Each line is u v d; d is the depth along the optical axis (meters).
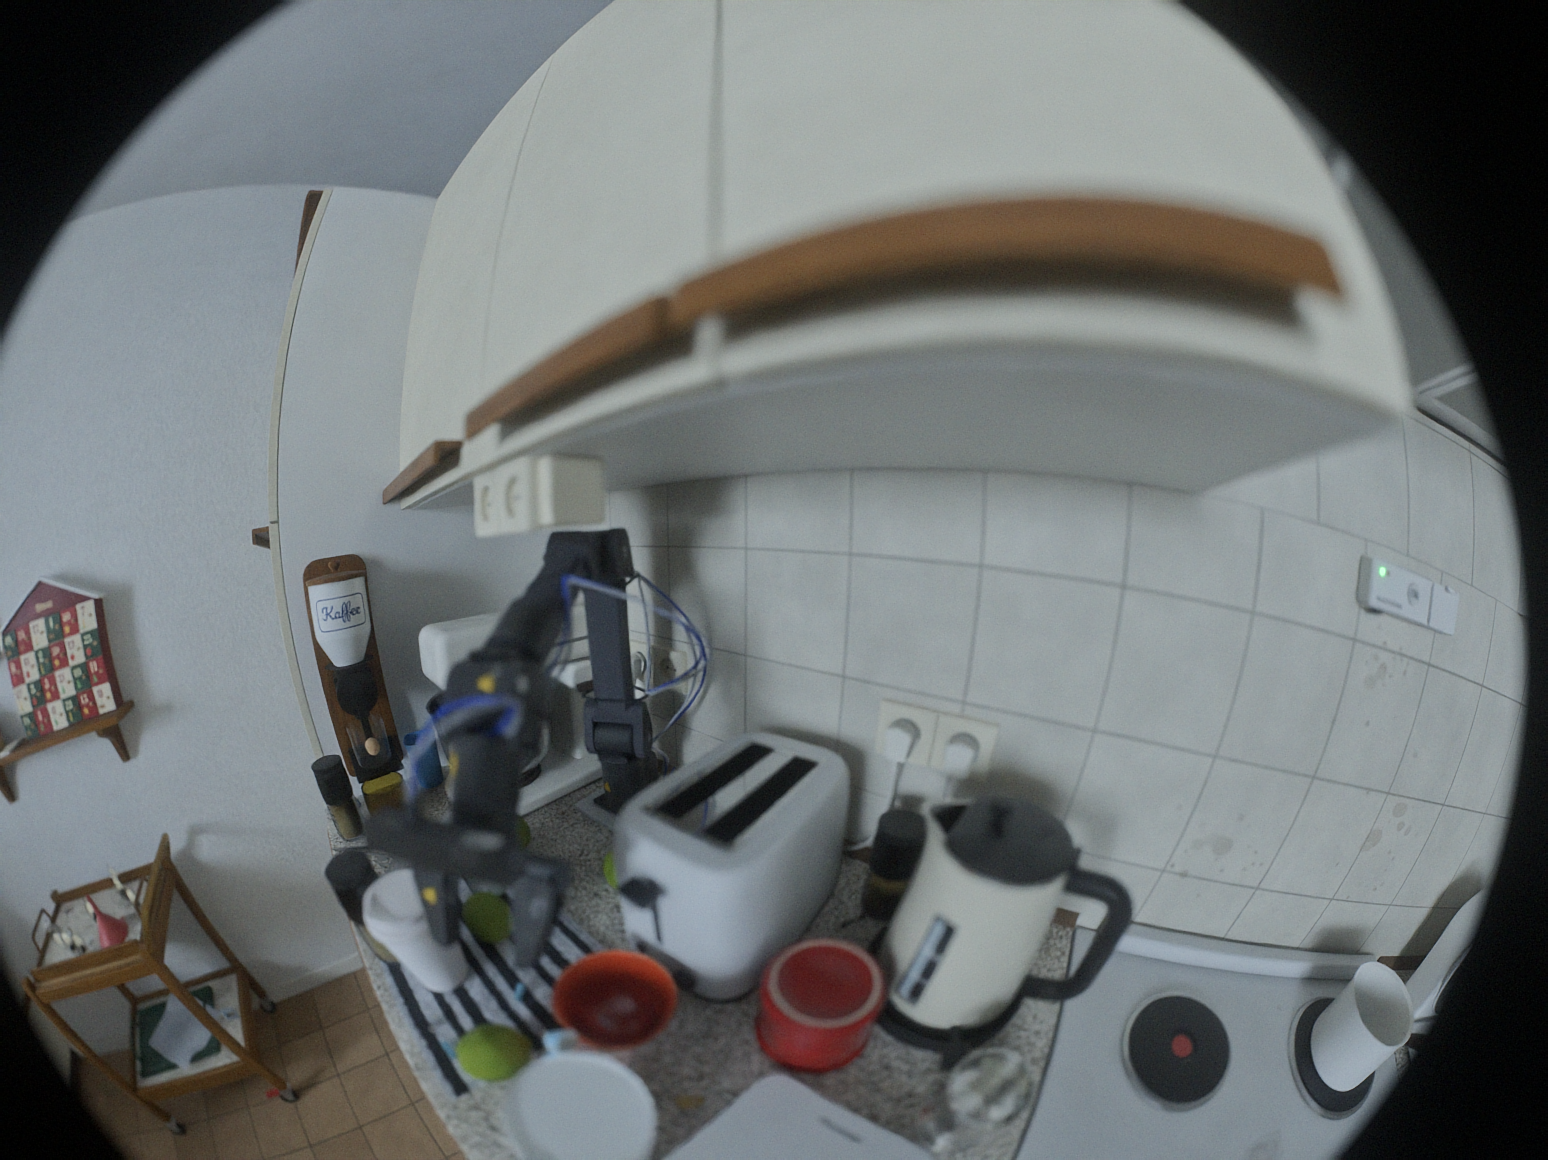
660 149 0.158
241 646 0.696
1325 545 0.150
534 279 0.260
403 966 0.328
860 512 0.477
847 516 0.488
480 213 0.318
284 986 0.689
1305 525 0.164
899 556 0.460
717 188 0.152
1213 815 0.266
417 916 0.287
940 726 0.459
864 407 0.218
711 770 0.461
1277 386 0.054
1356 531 0.115
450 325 0.389
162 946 0.257
